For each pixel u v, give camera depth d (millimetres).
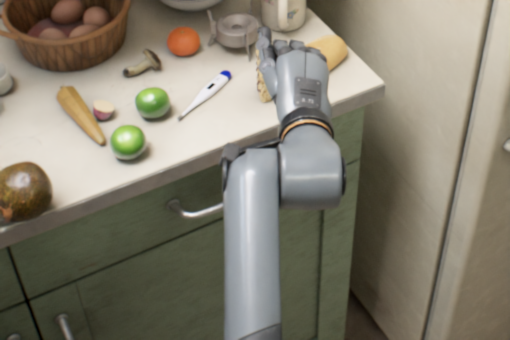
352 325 1852
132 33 1284
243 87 1192
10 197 905
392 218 1549
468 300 1472
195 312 1342
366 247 1699
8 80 1131
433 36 1237
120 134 1033
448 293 1444
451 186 1330
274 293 766
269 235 791
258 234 787
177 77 1202
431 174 1369
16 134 1080
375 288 1725
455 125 1258
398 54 1344
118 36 1218
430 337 1564
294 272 1449
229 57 1249
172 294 1278
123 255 1147
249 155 833
